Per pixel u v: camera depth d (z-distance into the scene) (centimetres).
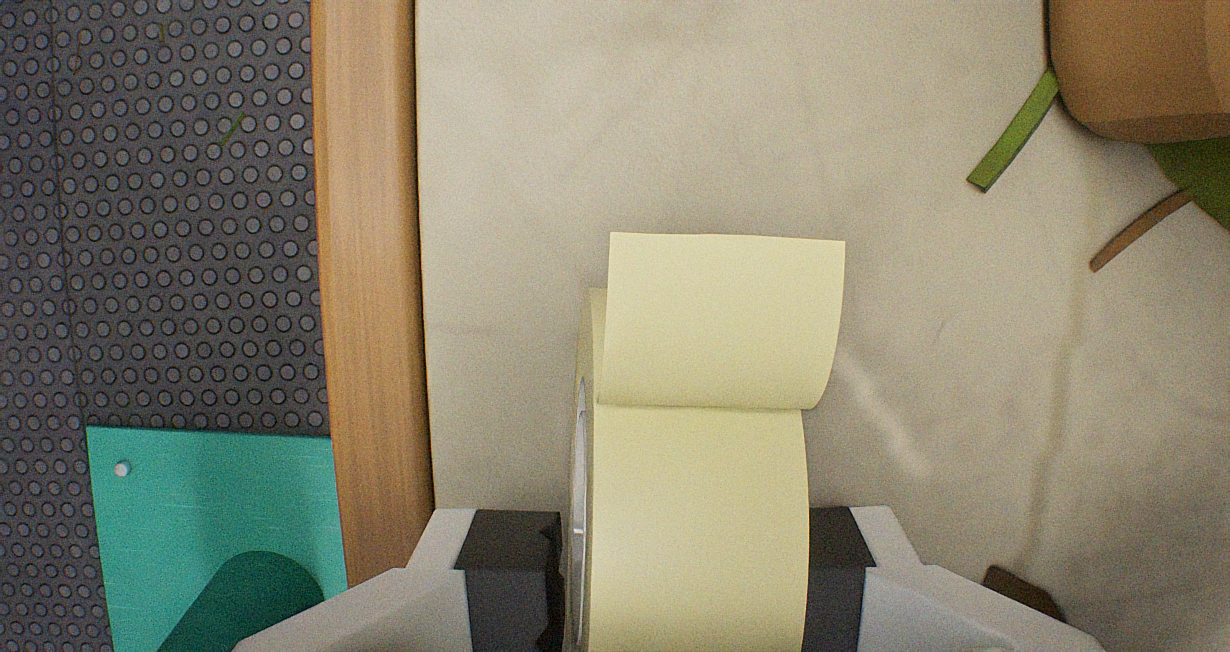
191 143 94.7
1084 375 13.5
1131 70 10.4
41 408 98.3
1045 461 13.7
